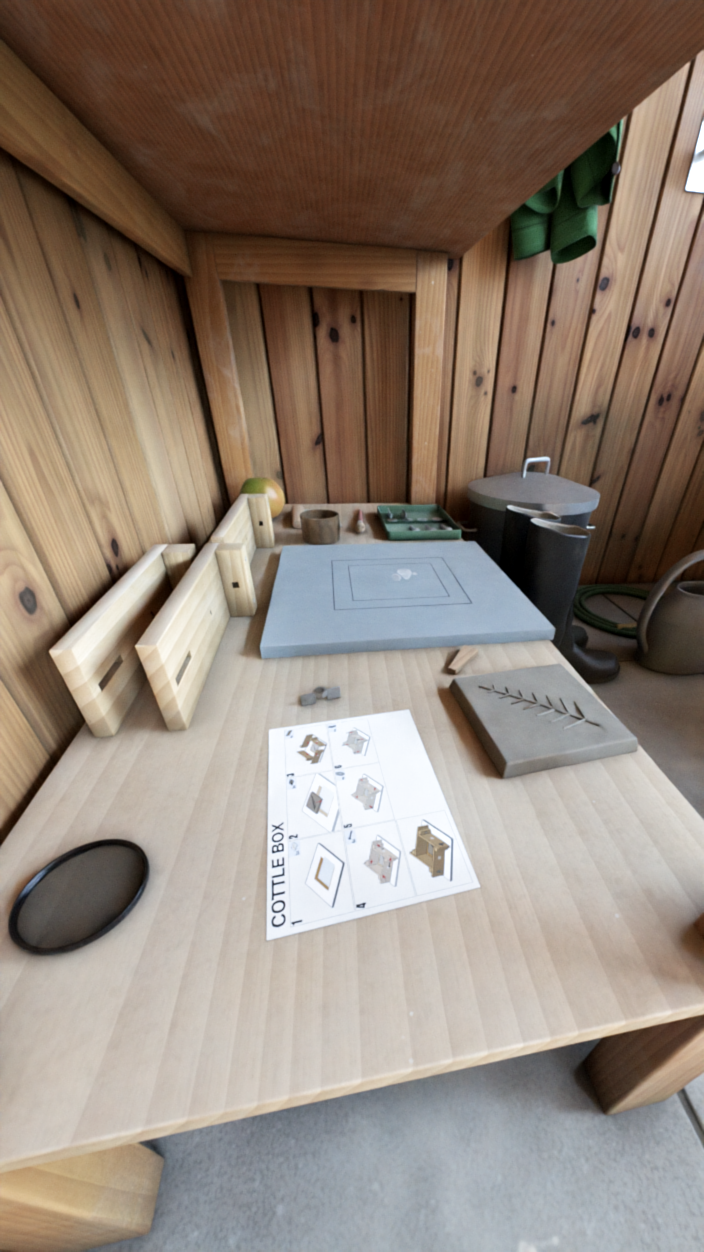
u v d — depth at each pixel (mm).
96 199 515
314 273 927
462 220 755
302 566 776
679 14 323
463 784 392
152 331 764
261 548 903
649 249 1068
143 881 301
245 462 1103
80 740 423
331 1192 388
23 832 338
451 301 1059
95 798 367
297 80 411
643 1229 376
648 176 993
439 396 1095
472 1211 382
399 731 447
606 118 452
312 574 746
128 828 344
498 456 1280
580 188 893
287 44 366
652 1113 437
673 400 1276
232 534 700
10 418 402
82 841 333
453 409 1191
